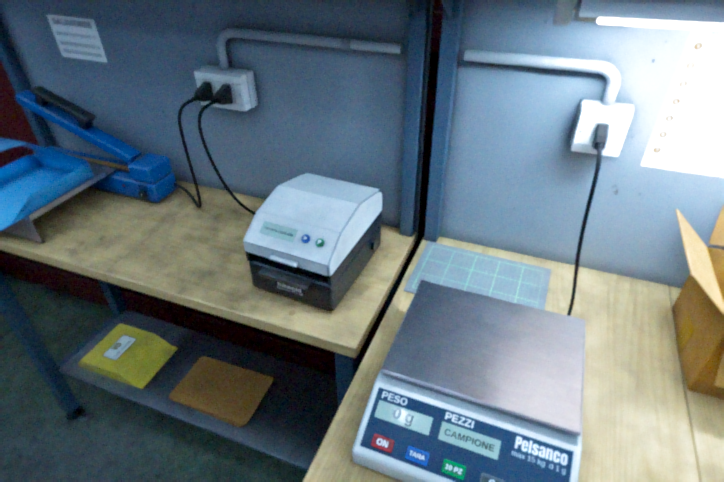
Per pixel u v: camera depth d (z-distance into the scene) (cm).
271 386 157.9
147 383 159.7
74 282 218.2
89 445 168.9
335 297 92.9
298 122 111.7
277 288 97.1
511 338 77.3
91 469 162.1
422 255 108.5
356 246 96.6
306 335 91.0
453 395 69.7
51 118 126.9
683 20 57.6
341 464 70.5
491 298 84.7
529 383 70.5
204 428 146.8
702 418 75.9
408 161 103.1
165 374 162.6
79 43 123.3
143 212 124.7
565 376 71.4
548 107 89.3
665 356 85.5
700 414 76.4
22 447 169.0
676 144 84.9
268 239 92.0
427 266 105.4
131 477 159.6
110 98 130.1
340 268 91.6
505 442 65.9
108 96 129.9
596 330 90.4
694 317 83.0
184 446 167.7
